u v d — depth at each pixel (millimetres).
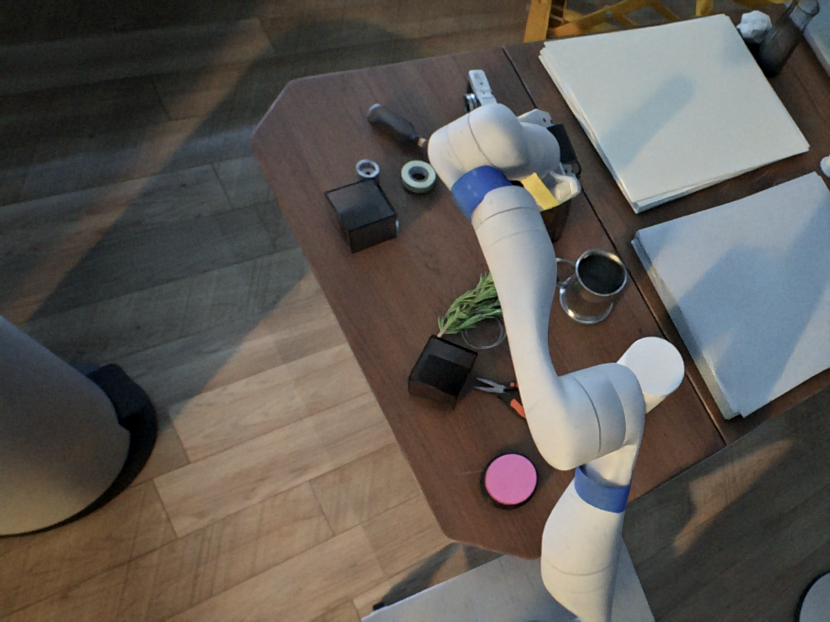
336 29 2044
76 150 1647
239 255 1712
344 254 1088
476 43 2233
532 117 882
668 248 1289
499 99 1310
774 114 1566
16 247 1529
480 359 1117
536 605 1159
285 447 1604
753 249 1373
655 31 1506
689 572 1893
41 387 1115
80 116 1677
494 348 1133
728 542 1971
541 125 883
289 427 1622
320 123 1149
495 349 1133
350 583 1561
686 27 1551
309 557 1546
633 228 1330
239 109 1842
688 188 1386
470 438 1067
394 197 1156
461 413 1074
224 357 1619
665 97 1448
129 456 1463
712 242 1337
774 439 2157
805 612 1938
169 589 1427
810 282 1403
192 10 1886
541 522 1065
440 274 1141
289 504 1567
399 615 1073
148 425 1504
